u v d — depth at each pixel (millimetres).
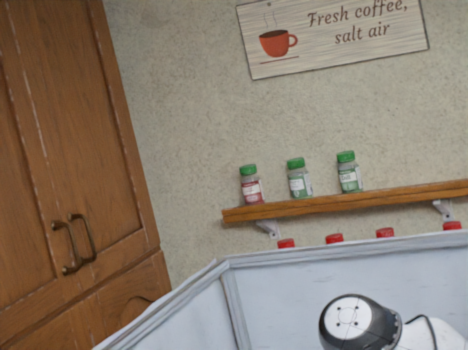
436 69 2307
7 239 2116
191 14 2508
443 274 2174
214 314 2293
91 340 2312
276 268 2311
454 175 2345
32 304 2155
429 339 1632
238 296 2339
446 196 2274
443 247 2161
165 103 2590
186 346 2174
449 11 2267
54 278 2239
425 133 2349
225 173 2569
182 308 2178
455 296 2177
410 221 2410
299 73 2435
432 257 2172
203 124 2562
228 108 2526
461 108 2305
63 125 2326
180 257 2674
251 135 2518
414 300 2204
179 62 2550
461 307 2178
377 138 2396
